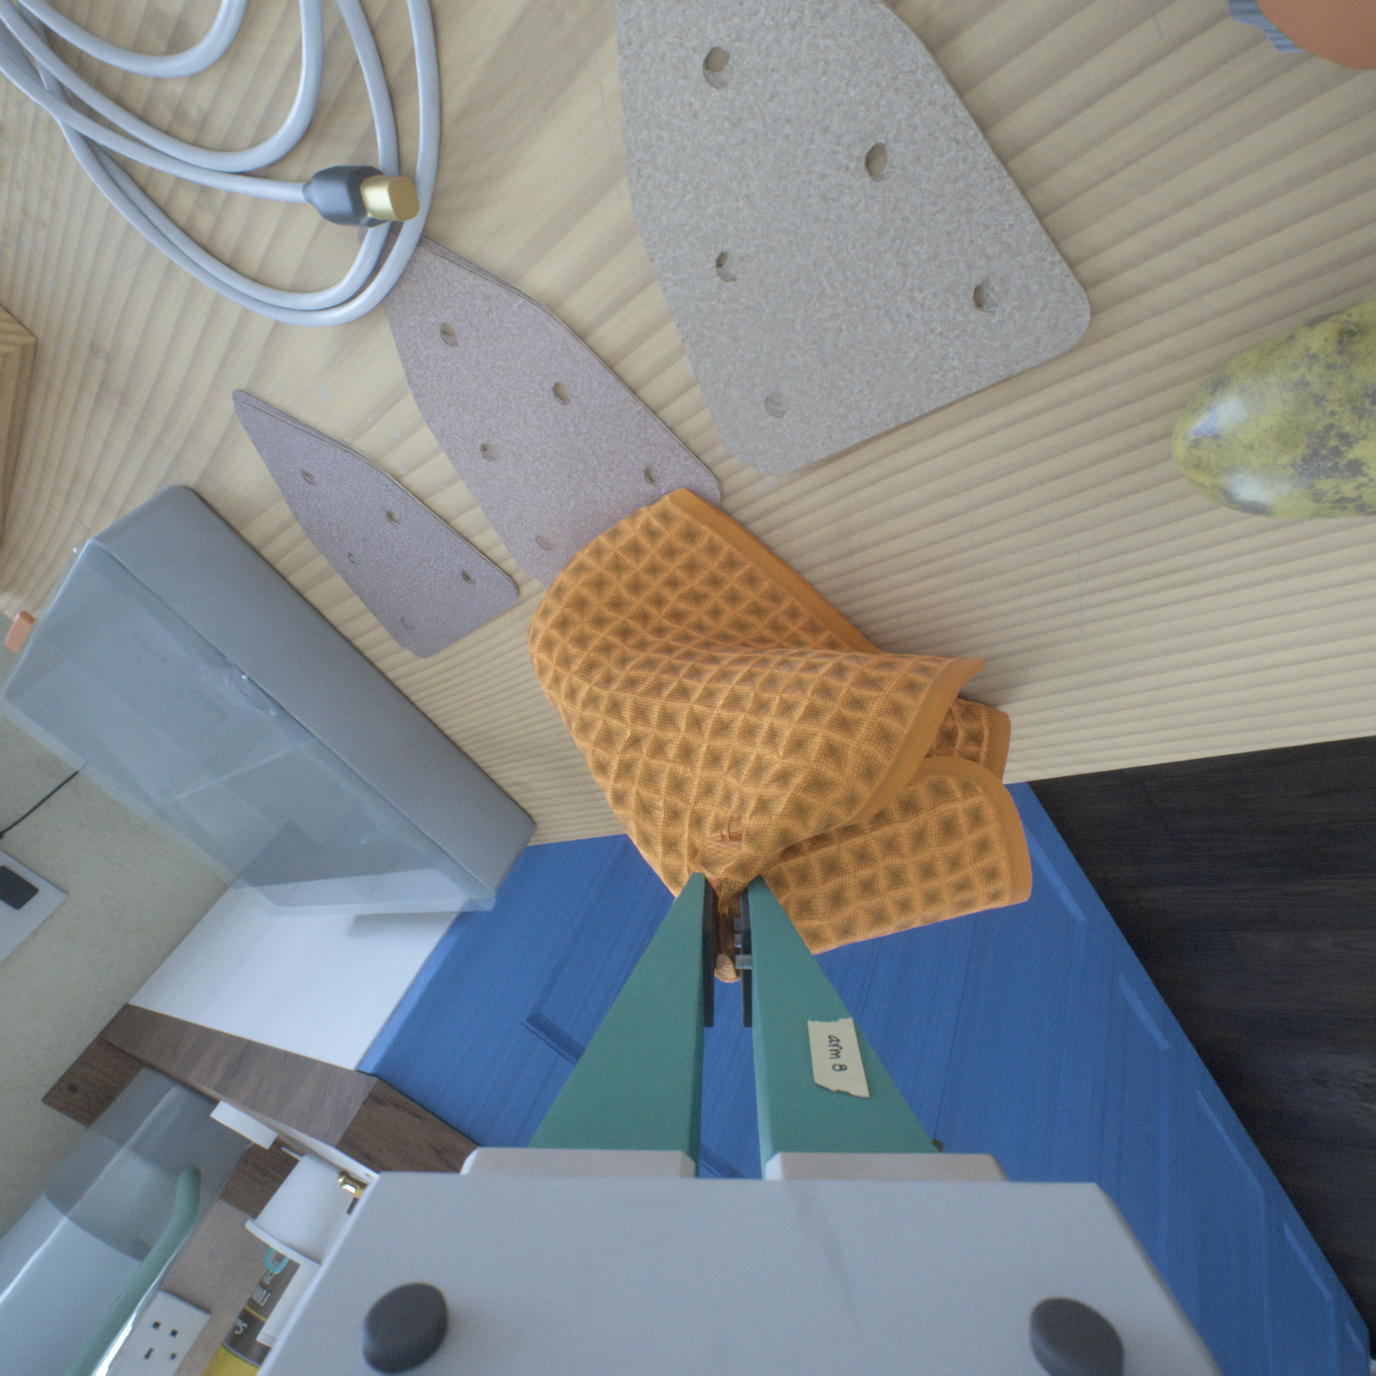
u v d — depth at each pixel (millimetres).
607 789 217
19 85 215
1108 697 227
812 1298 60
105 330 293
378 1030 476
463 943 505
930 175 155
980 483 198
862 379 189
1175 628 204
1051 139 146
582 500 253
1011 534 204
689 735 210
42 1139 795
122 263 265
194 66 200
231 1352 783
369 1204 70
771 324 189
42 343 314
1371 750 1029
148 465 344
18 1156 779
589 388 222
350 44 185
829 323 183
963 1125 876
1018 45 139
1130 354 165
